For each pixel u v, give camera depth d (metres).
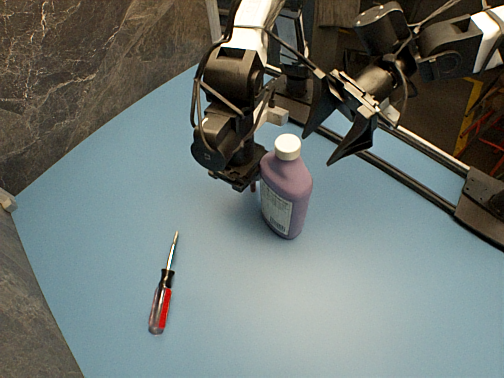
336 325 0.436
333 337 0.424
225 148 0.355
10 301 0.393
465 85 2.150
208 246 0.549
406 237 0.519
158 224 0.587
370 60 2.423
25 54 0.522
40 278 0.519
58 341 0.420
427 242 0.506
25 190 0.683
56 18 0.530
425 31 0.307
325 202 0.587
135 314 0.471
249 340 0.436
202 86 0.379
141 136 0.761
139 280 0.513
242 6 0.343
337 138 0.669
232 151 0.370
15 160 0.626
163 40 0.806
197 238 0.561
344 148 0.381
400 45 0.297
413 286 0.457
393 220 0.546
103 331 0.450
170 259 0.517
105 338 0.442
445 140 1.742
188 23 0.835
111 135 0.779
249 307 0.471
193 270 0.521
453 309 0.420
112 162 0.711
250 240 0.550
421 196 0.573
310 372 0.393
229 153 0.363
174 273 0.505
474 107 1.778
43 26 0.519
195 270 0.520
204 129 0.340
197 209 0.602
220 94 0.362
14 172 0.640
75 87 0.666
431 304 0.431
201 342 0.438
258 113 0.422
